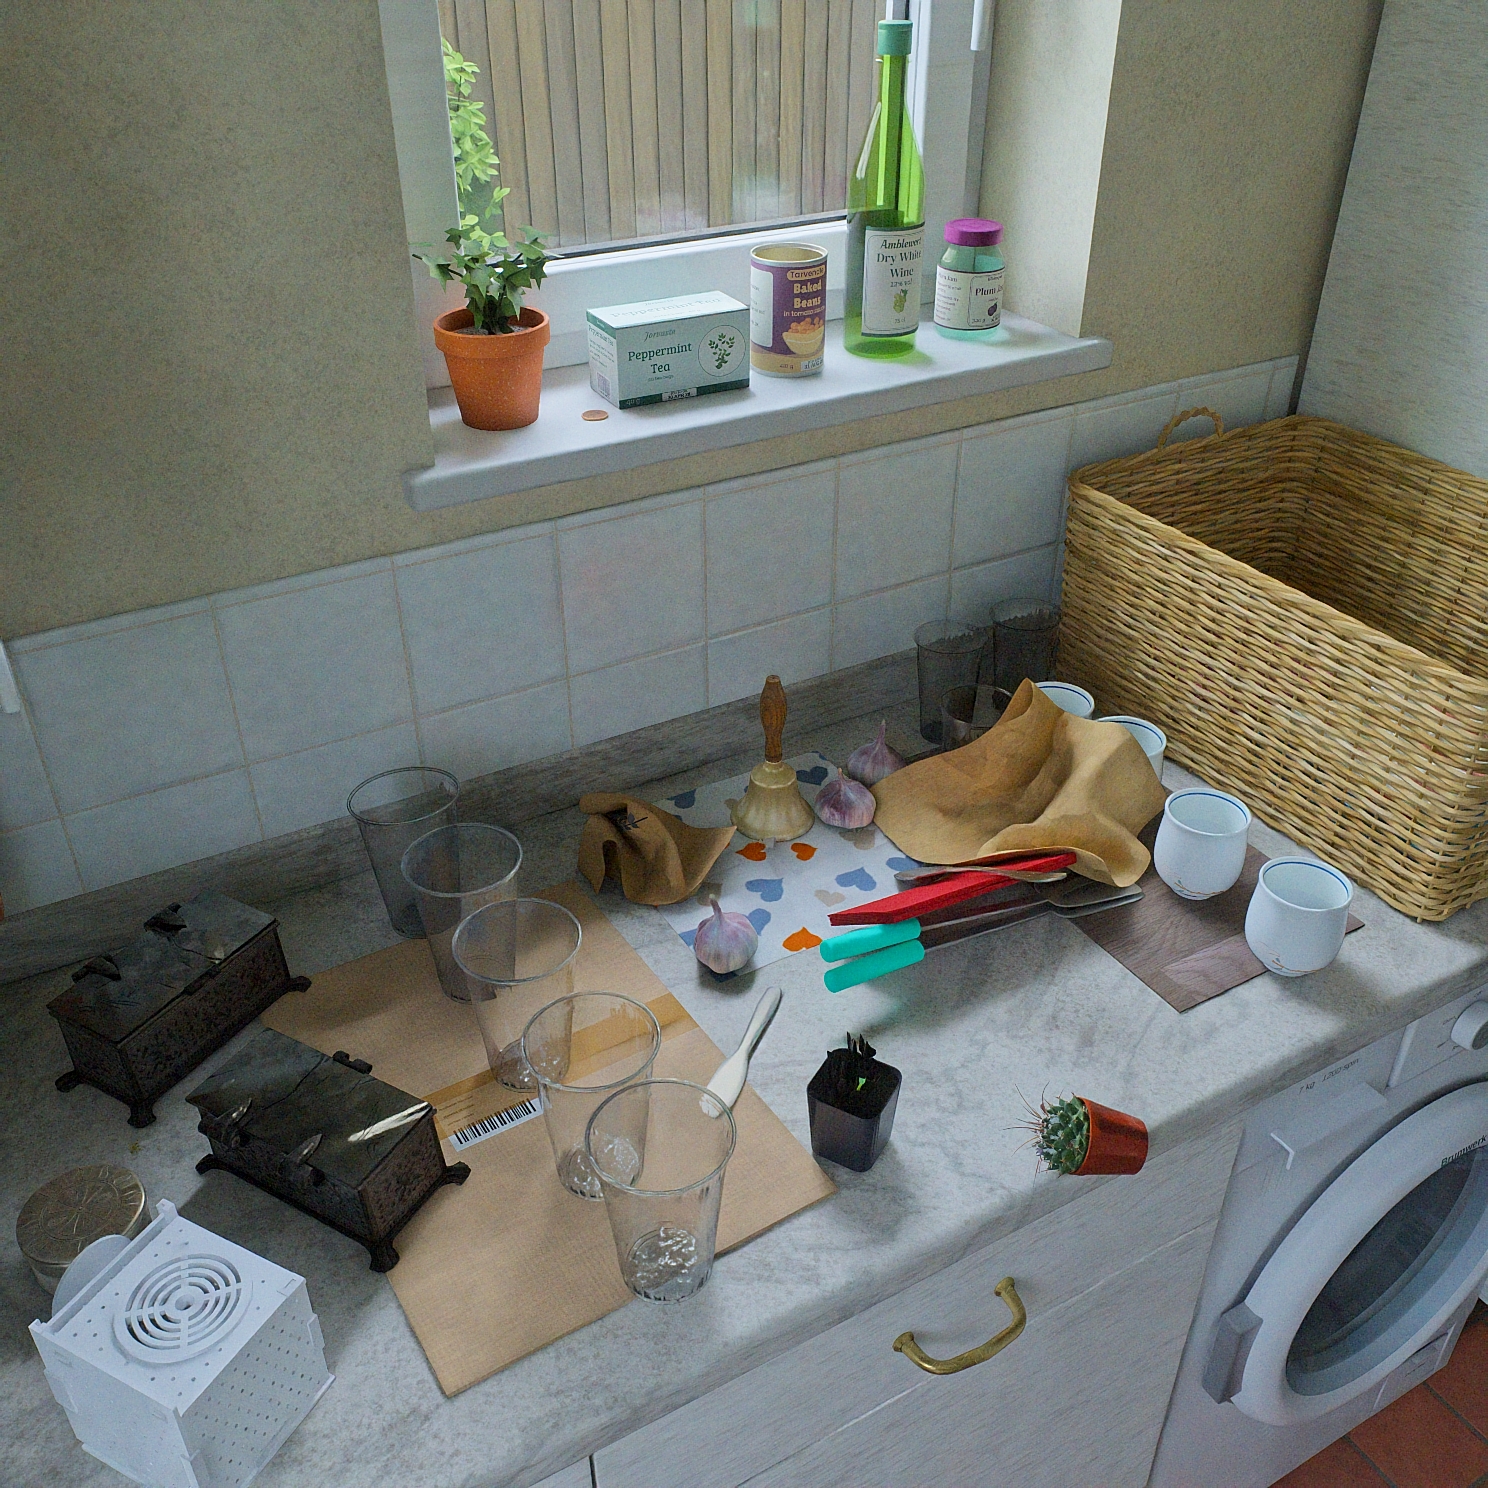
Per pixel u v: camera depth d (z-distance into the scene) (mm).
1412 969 1217
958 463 1476
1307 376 1663
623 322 1280
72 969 1217
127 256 1004
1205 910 1280
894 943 1174
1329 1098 1280
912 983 1203
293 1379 858
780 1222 997
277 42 988
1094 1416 1330
